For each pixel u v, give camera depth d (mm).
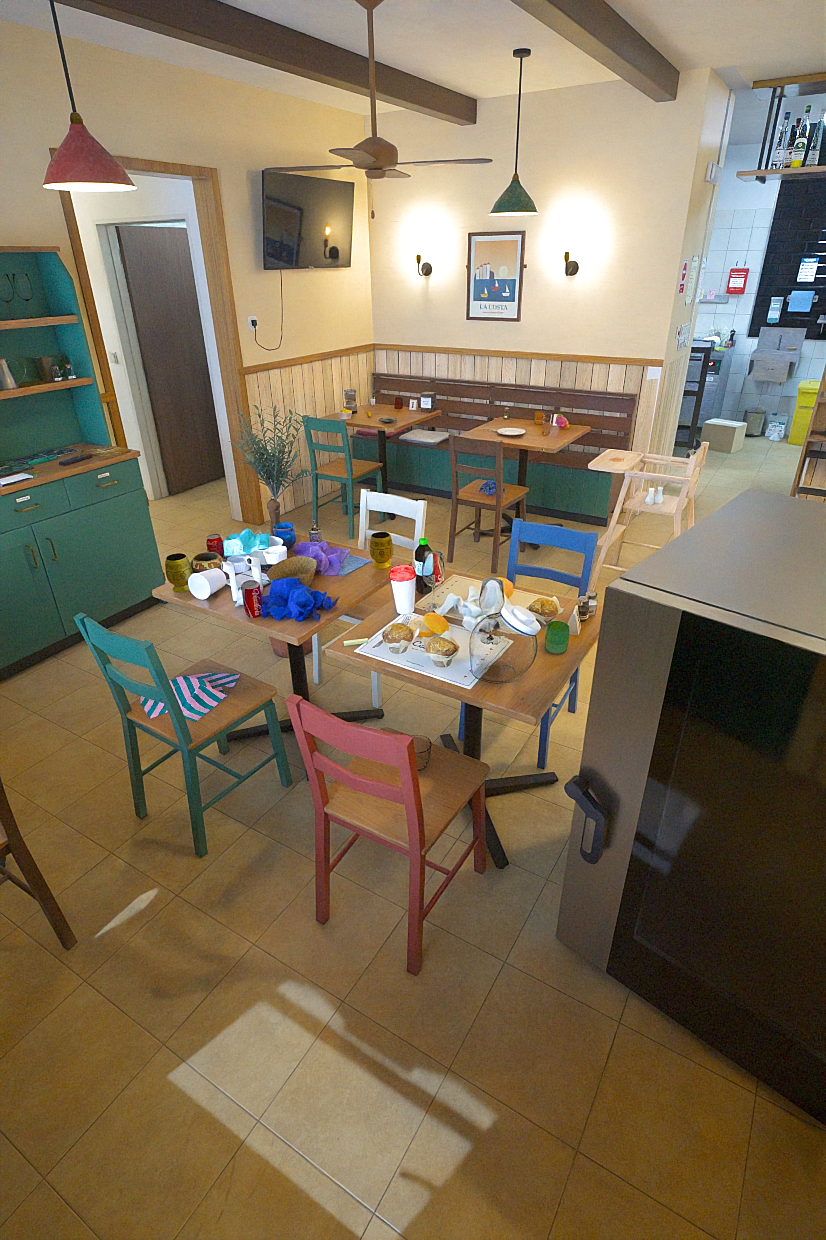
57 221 3273
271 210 4239
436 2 2773
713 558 1466
